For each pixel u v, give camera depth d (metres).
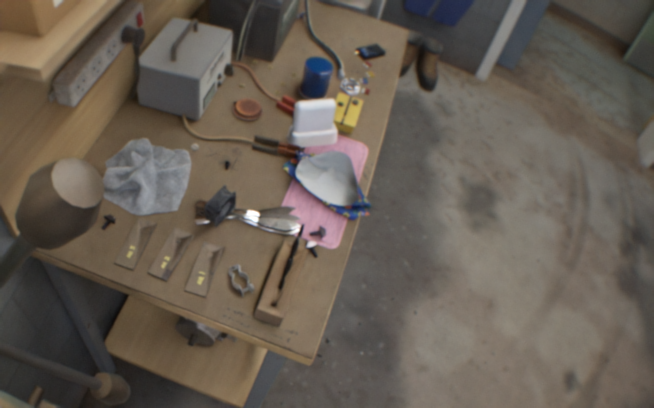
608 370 1.726
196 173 1.020
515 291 1.891
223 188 0.912
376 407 1.710
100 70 0.873
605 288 1.891
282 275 0.835
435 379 1.746
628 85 2.578
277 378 1.765
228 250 0.942
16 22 0.497
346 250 0.939
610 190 2.140
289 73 1.153
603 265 1.942
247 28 1.042
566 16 2.850
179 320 1.582
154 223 0.963
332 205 0.959
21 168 0.841
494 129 2.288
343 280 1.922
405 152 2.201
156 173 1.003
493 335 1.811
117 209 0.986
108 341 1.636
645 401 1.655
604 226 2.038
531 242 1.993
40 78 0.497
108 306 1.645
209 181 1.011
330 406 1.718
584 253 1.970
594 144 2.283
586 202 2.099
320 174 0.992
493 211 2.062
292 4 1.120
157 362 1.604
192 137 1.063
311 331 0.872
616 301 1.862
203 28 1.038
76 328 1.446
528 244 1.989
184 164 1.018
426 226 2.025
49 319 1.246
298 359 0.870
